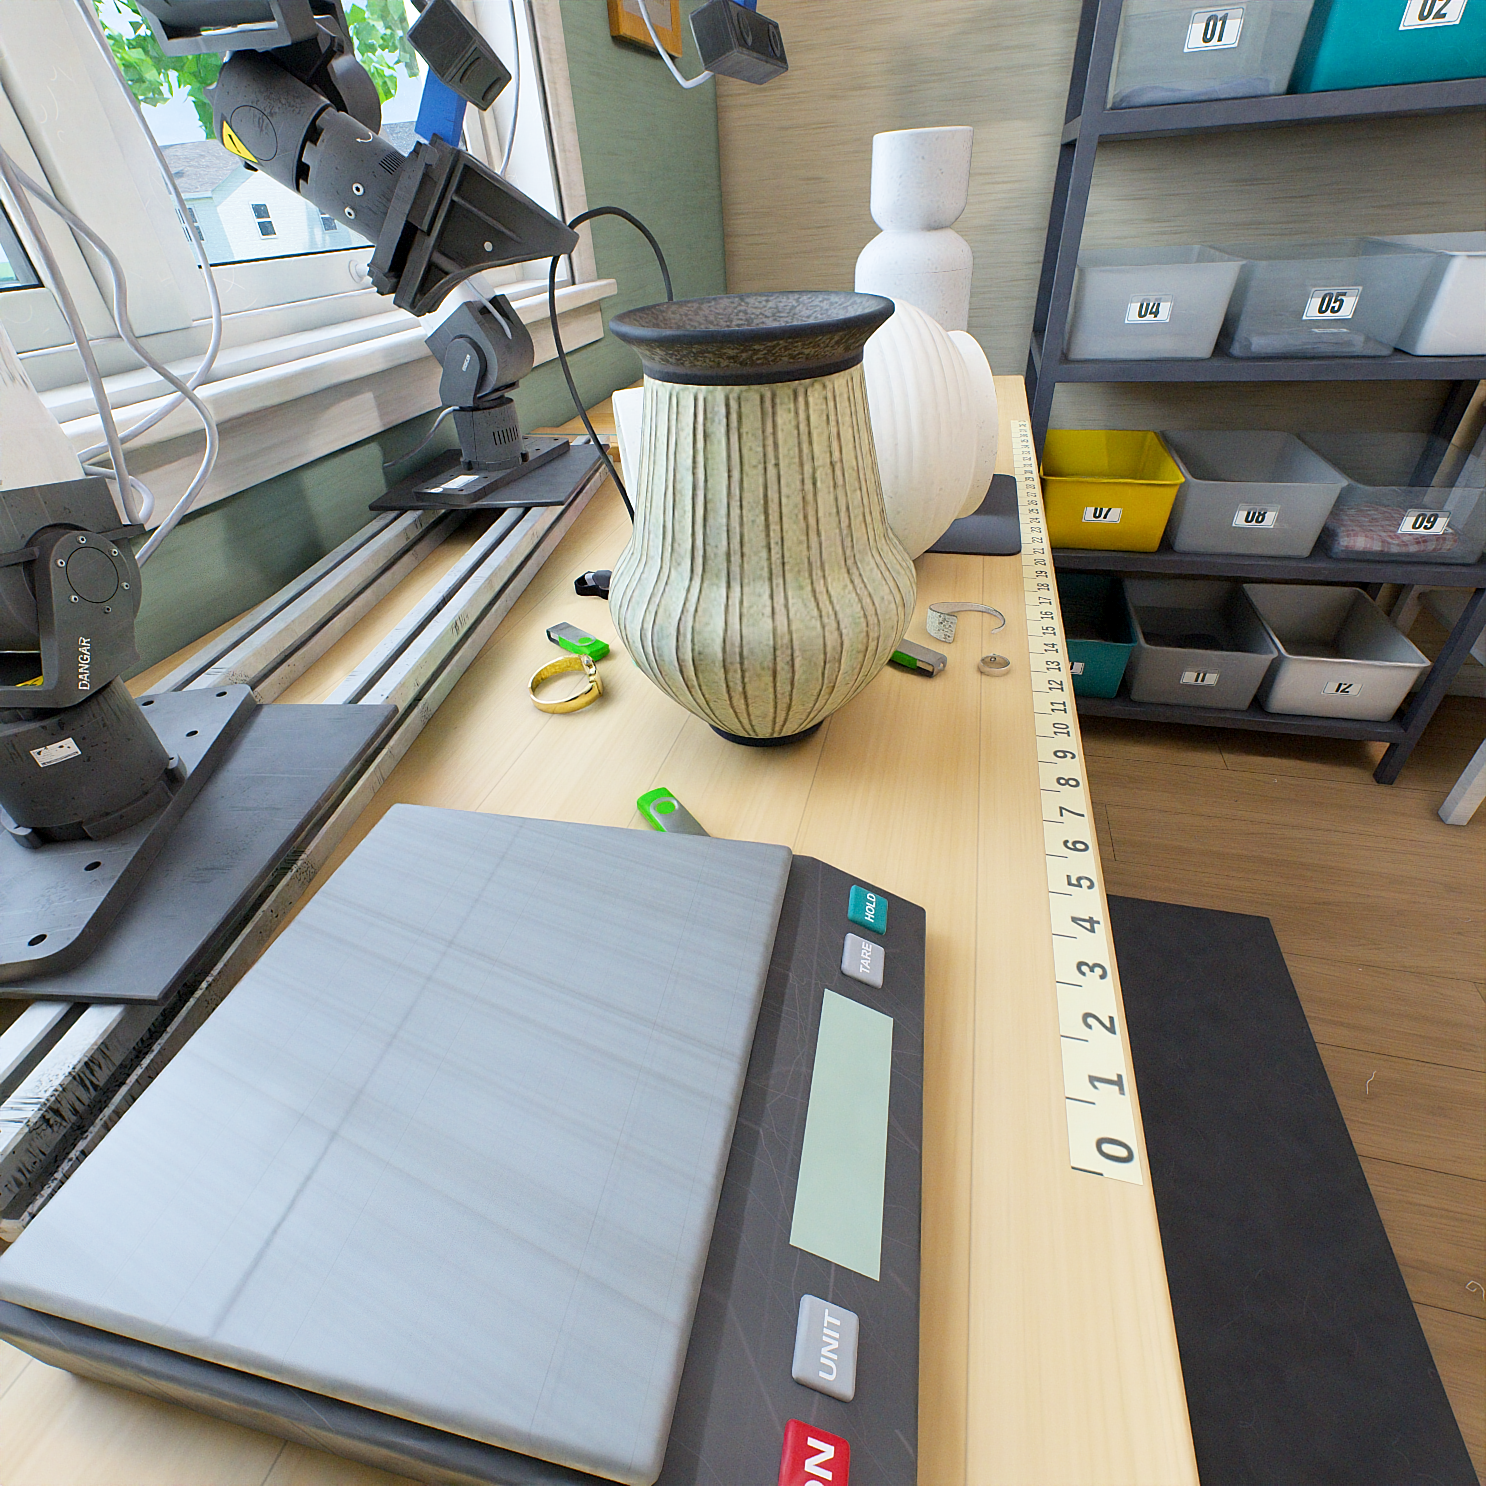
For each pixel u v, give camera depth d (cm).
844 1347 19.7
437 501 73.1
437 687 51.3
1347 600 185.2
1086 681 176.6
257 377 62.2
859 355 34.8
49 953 28.5
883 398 50.5
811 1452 17.9
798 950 28.7
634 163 130.5
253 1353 18.5
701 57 50.0
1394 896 143.9
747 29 50.8
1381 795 166.5
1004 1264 23.4
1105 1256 23.5
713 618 36.7
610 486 89.5
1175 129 117.5
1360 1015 124.6
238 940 33.8
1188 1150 108.7
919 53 152.4
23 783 31.7
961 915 34.6
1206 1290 95.2
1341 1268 96.2
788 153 167.3
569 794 43.3
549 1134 22.4
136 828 34.2
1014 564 65.1
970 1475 19.7
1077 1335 21.9
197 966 32.4
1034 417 145.4
